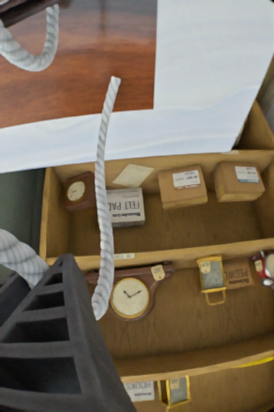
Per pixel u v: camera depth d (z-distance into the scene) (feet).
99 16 0.447
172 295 3.027
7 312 0.167
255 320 2.859
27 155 0.894
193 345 2.759
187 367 1.936
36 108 0.683
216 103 0.727
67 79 0.603
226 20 0.461
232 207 3.535
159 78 0.631
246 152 2.802
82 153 0.923
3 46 0.219
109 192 3.354
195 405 2.414
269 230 3.134
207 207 3.535
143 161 2.808
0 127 0.730
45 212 2.458
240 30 0.483
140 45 0.528
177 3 0.427
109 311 2.944
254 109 3.196
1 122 0.710
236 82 0.646
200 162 2.909
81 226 3.411
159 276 2.432
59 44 0.501
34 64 0.300
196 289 3.055
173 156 2.762
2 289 0.178
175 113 0.764
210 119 0.797
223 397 2.439
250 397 2.401
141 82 0.638
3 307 0.165
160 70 0.606
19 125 0.737
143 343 2.780
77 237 3.344
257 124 3.184
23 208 2.865
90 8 0.425
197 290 3.050
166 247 3.291
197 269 3.164
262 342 2.334
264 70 0.597
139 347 2.759
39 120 0.731
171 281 3.102
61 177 2.969
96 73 0.596
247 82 0.644
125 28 0.482
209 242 3.317
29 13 0.204
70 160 0.957
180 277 3.123
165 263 2.494
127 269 2.535
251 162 2.970
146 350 2.743
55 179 2.830
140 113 0.755
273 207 3.006
